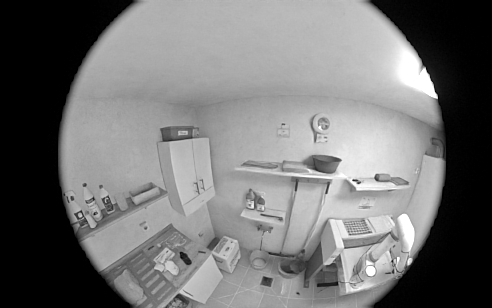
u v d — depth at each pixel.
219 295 0.646
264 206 1.126
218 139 1.220
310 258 1.016
